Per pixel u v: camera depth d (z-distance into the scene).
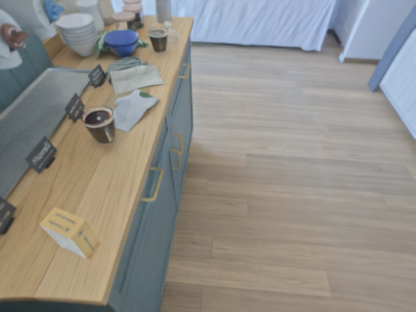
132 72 0.977
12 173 0.670
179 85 1.267
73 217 0.480
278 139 2.058
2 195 0.625
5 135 0.763
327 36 3.385
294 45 3.001
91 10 1.136
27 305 0.612
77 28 0.990
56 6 0.793
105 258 0.533
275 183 1.766
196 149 1.967
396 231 1.547
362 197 1.705
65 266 0.520
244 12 2.780
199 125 2.155
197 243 1.471
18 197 0.626
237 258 1.420
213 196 1.684
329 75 2.726
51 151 0.705
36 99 0.885
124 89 0.935
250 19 2.828
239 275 1.361
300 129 2.143
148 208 0.835
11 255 0.534
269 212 1.614
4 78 0.829
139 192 0.662
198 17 2.850
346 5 3.023
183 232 1.514
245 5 2.730
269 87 2.554
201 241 1.479
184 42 1.206
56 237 0.493
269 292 1.309
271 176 1.806
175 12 2.832
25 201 0.619
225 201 1.660
